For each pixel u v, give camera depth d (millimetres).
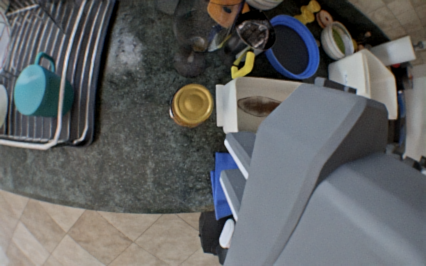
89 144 284
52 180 249
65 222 902
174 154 336
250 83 343
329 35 404
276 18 395
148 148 322
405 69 662
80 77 275
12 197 705
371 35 553
